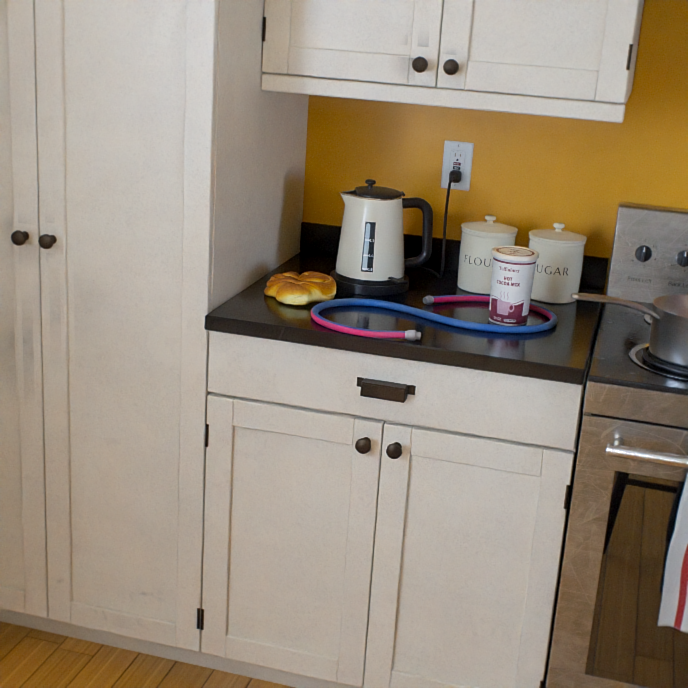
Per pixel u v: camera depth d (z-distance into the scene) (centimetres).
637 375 207.1
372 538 233.3
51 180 230.1
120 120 223.3
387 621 237.9
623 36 217.0
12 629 276.5
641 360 215.8
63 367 242.0
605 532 213.2
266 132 247.9
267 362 228.4
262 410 231.8
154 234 228.4
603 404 206.6
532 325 228.6
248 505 240.5
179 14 213.9
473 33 225.6
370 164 274.1
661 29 247.5
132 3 215.8
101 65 221.1
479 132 264.7
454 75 227.9
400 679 241.1
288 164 266.1
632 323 240.0
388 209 245.6
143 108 221.3
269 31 235.7
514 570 227.7
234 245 238.3
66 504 252.1
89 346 240.1
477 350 215.5
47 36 221.3
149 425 241.5
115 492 248.9
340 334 220.0
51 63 222.7
